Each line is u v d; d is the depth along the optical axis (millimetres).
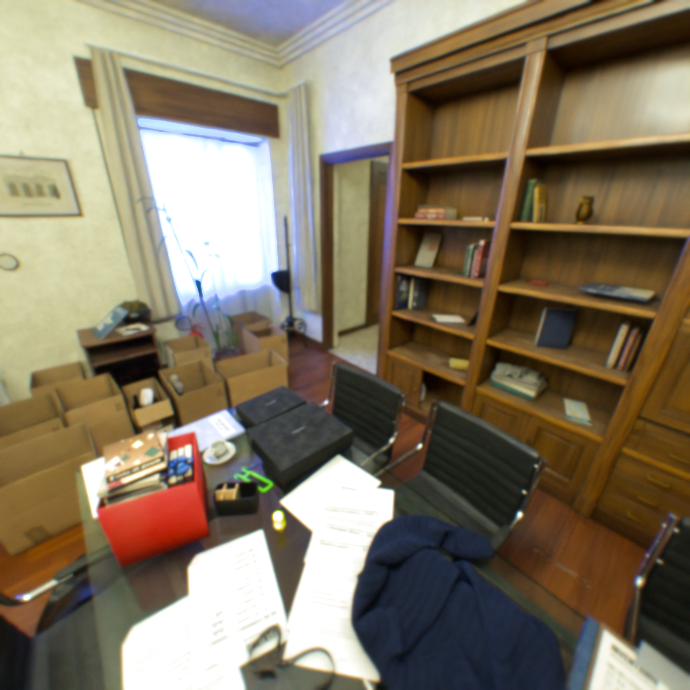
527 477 1169
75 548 1613
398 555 783
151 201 2806
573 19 1301
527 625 670
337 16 2513
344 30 2573
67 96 2322
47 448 1830
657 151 1388
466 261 2064
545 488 1968
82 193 2548
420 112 2096
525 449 1170
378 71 2448
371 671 652
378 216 4251
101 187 2617
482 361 2072
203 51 2793
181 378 2690
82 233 2625
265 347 3292
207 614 743
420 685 607
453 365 2382
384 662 627
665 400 1431
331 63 2767
